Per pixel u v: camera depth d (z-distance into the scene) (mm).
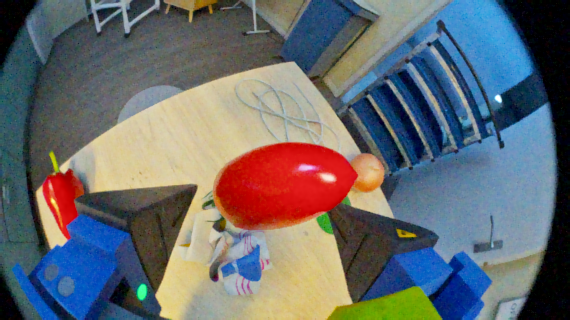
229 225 241
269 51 1457
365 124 1141
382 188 1421
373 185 311
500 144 316
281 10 1393
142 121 251
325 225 312
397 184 1269
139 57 995
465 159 702
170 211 59
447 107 599
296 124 350
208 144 284
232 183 72
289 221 69
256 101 339
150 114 259
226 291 215
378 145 1124
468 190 539
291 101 371
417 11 550
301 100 383
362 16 733
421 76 648
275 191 64
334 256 308
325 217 316
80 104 736
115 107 856
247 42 1402
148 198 51
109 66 879
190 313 198
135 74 957
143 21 1084
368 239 55
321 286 282
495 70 530
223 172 80
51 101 587
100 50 857
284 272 269
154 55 1047
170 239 59
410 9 581
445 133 3360
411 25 657
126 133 235
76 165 183
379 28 871
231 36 1363
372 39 976
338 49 1141
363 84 1894
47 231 121
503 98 1181
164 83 1026
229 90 325
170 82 1044
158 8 1103
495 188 348
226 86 326
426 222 688
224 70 1222
